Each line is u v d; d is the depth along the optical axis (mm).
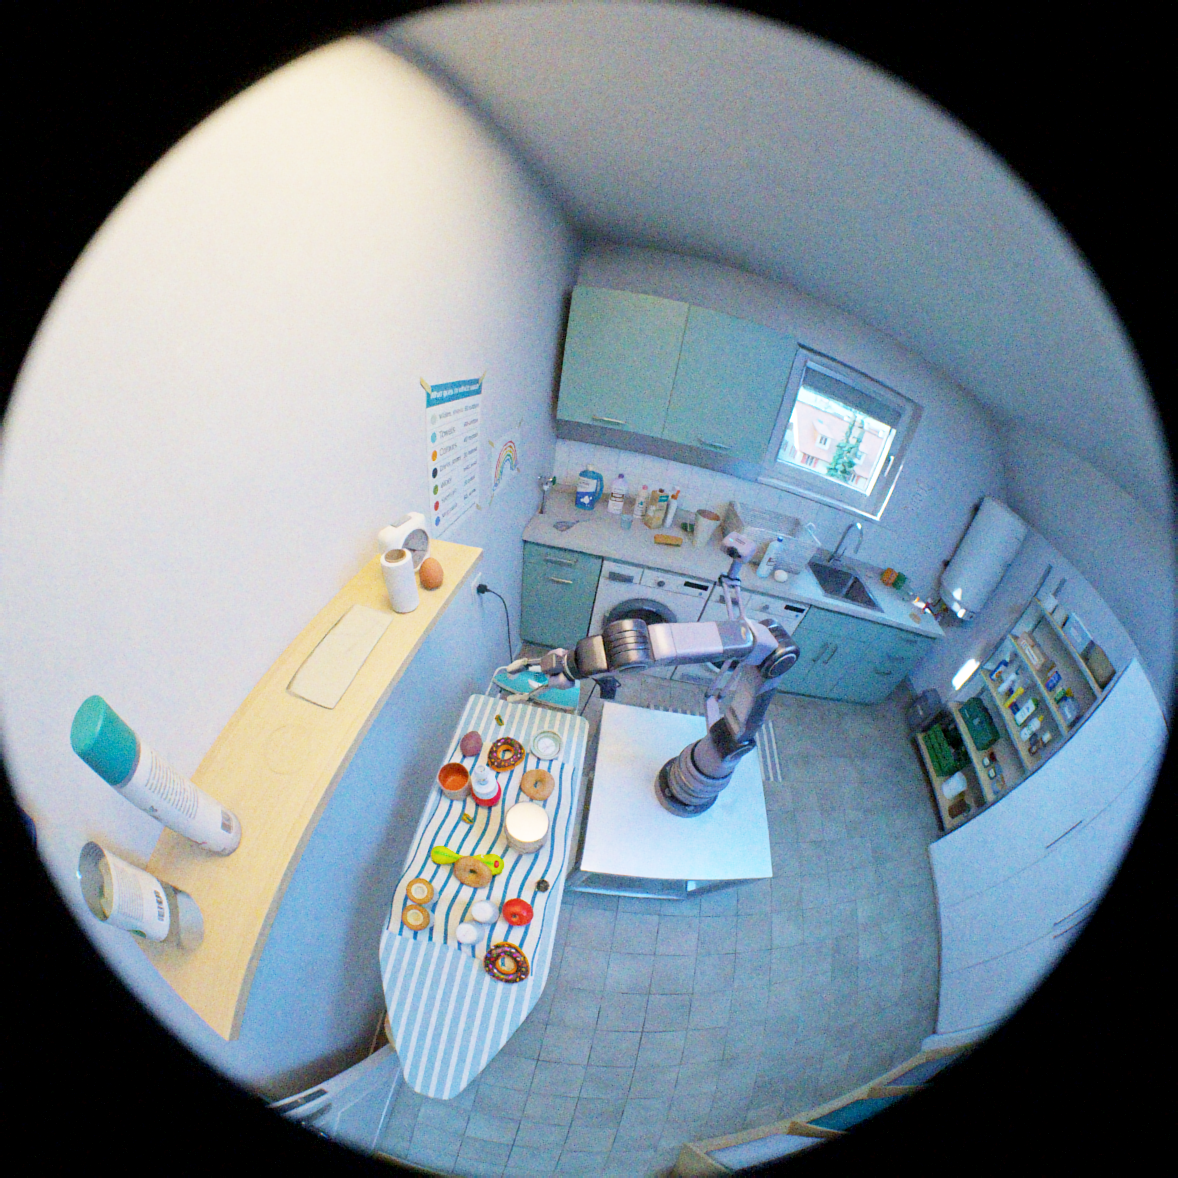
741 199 583
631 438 1980
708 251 1144
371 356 454
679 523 2126
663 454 2004
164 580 210
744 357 1326
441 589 591
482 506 1166
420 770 1022
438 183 349
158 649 205
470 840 704
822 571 2069
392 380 532
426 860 640
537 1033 682
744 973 907
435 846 673
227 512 288
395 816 856
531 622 2198
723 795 991
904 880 1128
